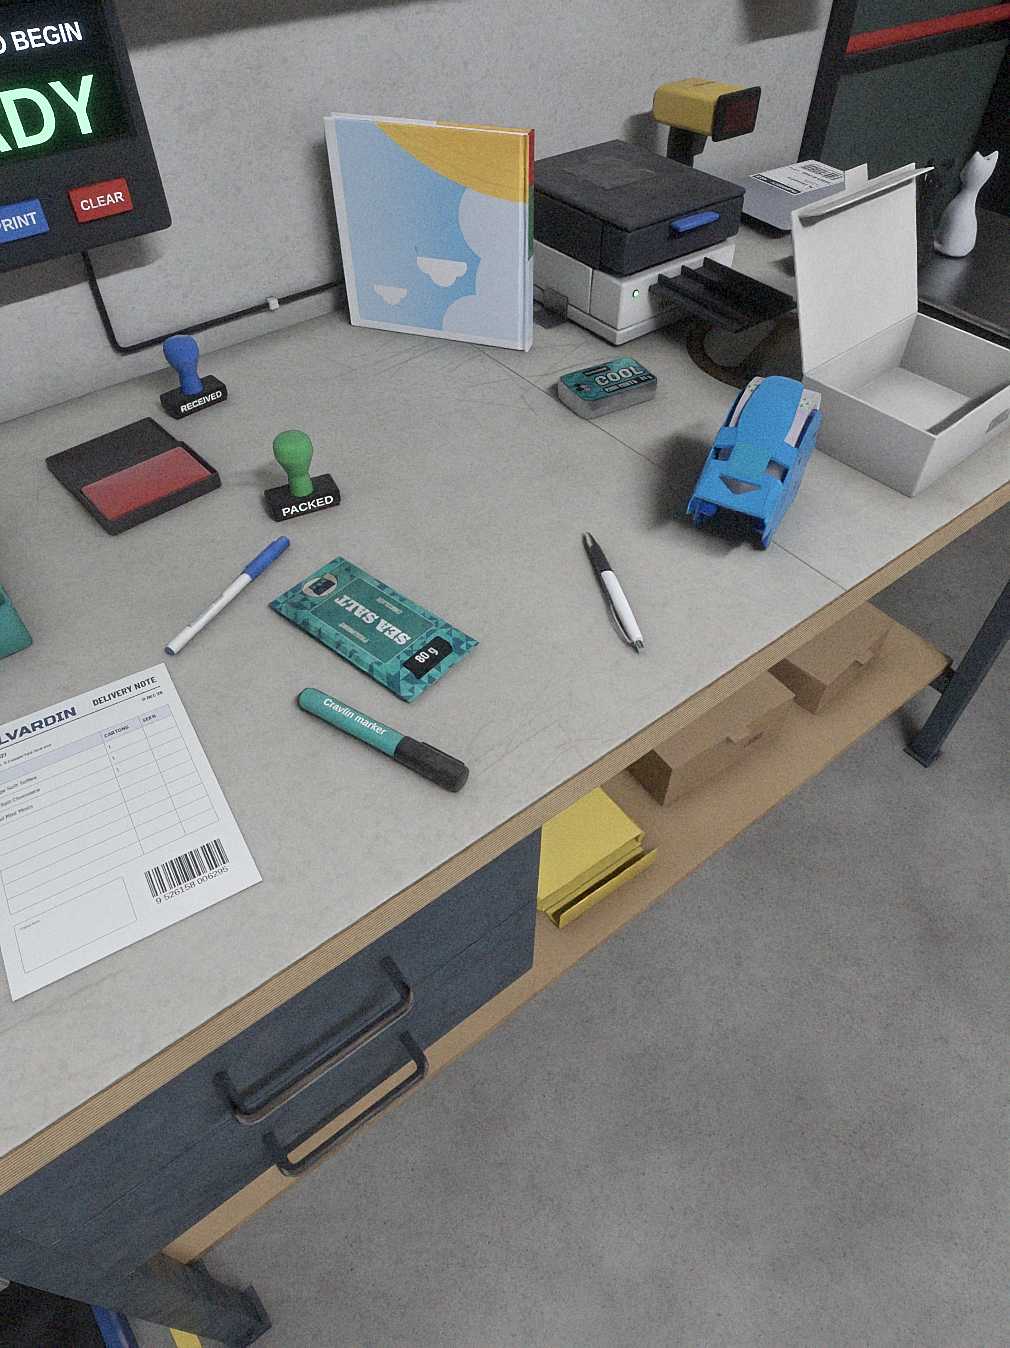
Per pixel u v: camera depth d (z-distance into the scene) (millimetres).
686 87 1024
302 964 495
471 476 803
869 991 1386
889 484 793
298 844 543
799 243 749
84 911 510
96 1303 697
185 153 821
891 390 902
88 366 884
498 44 949
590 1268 1136
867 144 1851
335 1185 1200
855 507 774
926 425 858
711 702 652
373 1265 1137
